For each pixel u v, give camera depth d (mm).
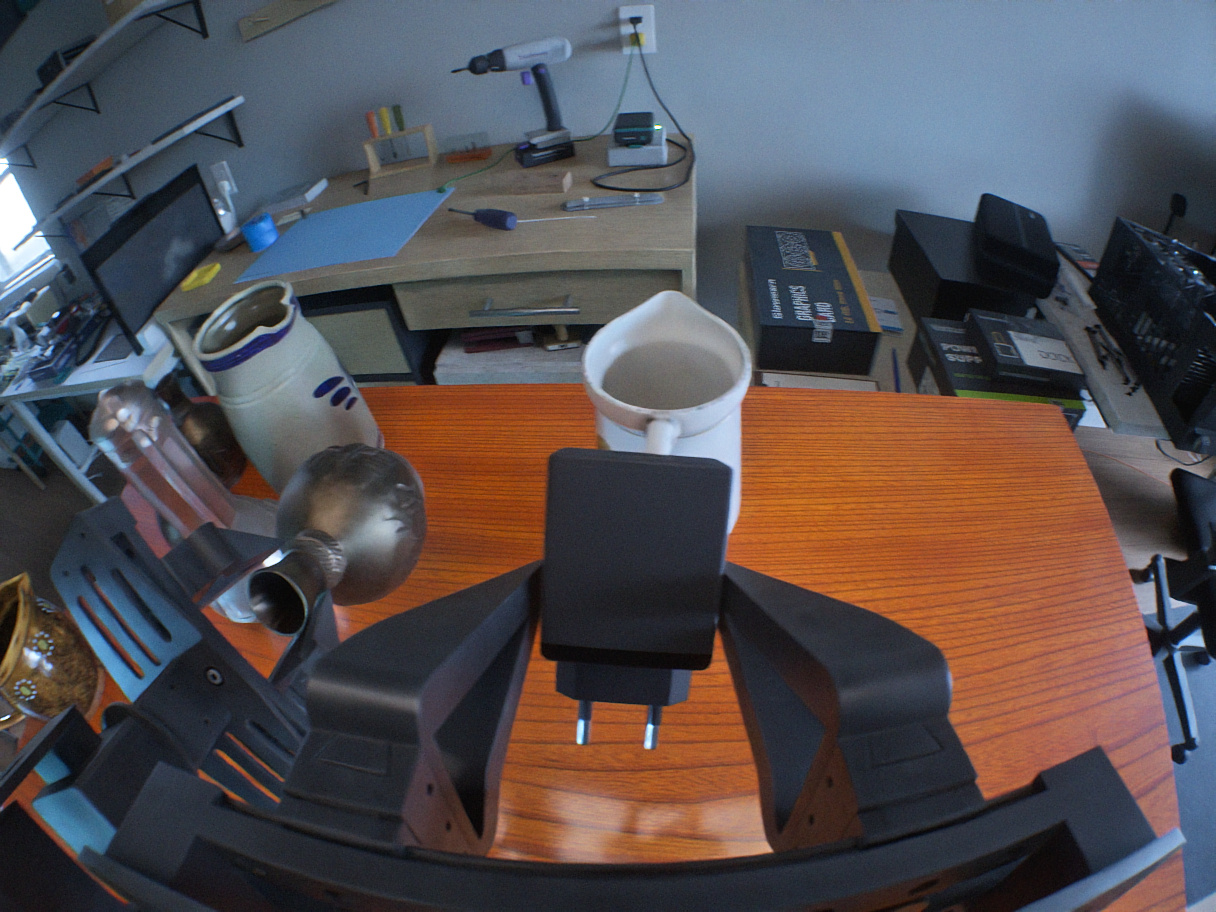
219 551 167
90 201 1141
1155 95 612
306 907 55
